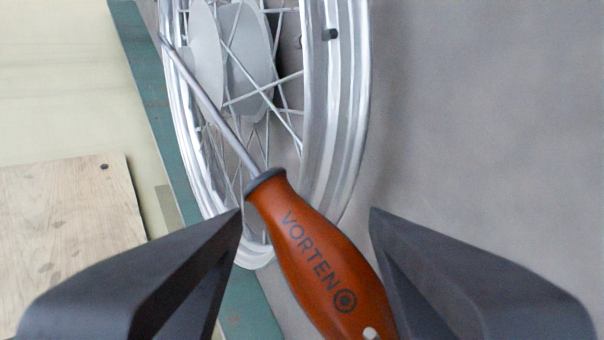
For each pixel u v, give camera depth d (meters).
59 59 1.015
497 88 0.221
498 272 0.085
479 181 0.241
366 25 0.263
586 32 0.178
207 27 0.398
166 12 0.591
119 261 0.091
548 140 0.201
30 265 0.608
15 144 0.790
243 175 0.622
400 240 0.111
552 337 0.068
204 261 0.106
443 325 0.109
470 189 0.248
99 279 0.081
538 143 0.206
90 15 1.201
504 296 0.074
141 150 0.852
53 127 0.845
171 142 0.825
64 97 0.918
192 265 0.097
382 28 0.292
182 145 0.631
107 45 1.107
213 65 0.400
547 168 0.204
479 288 0.078
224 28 0.399
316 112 0.275
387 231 0.123
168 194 0.784
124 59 1.077
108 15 1.224
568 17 0.183
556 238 0.206
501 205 0.231
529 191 0.215
